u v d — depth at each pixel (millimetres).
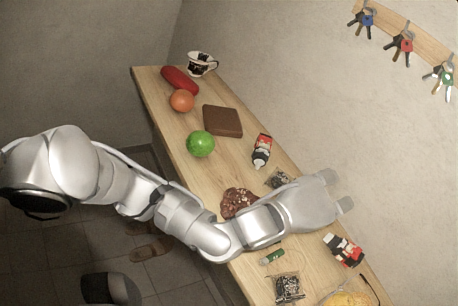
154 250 1158
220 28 791
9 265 833
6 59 745
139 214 332
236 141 622
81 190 186
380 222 431
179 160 527
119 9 897
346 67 448
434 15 245
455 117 270
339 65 461
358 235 481
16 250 912
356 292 374
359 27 365
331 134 517
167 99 669
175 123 607
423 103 322
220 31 795
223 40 790
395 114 378
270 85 651
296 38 539
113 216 1285
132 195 334
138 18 979
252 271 393
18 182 134
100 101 1230
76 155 187
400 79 352
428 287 313
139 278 1086
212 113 646
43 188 150
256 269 398
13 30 670
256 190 527
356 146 466
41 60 872
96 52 1008
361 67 418
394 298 385
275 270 404
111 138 1463
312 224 324
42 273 901
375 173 435
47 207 181
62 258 1007
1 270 786
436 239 314
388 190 412
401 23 301
